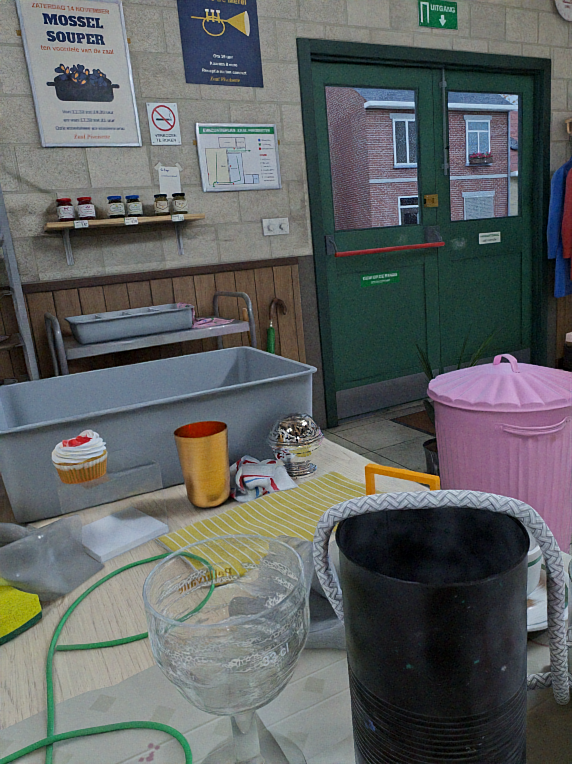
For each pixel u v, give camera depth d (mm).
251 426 948
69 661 530
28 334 2077
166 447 891
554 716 421
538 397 1597
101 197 2681
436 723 279
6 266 2484
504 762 292
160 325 2483
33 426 791
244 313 2684
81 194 2640
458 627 265
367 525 350
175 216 2672
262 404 947
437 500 307
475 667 271
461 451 1727
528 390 1623
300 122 3074
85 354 2265
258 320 3148
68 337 2652
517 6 3609
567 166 3817
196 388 1253
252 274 3084
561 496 1693
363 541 350
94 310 2743
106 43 2574
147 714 459
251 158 2972
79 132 2584
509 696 284
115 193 2707
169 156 2791
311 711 446
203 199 2903
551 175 3994
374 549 357
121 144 2668
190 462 794
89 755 426
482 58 3537
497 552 333
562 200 3823
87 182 2644
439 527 357
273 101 2986
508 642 277
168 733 436
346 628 314
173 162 2805
